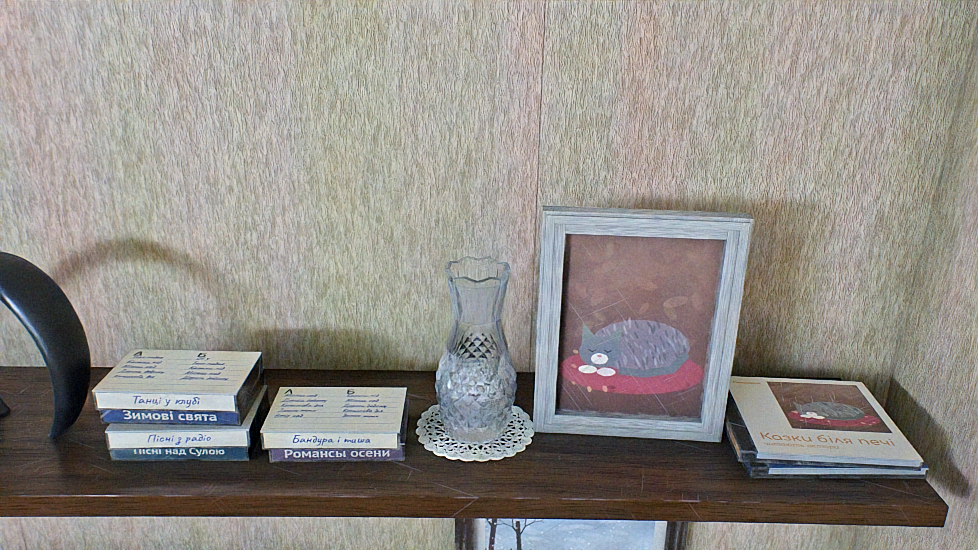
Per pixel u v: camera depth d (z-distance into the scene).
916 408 0.765
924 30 0.688
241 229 0.747
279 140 0.716
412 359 0.798
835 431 0.681
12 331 0.783
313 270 0.762
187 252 0.754
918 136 0.721
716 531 0.879
